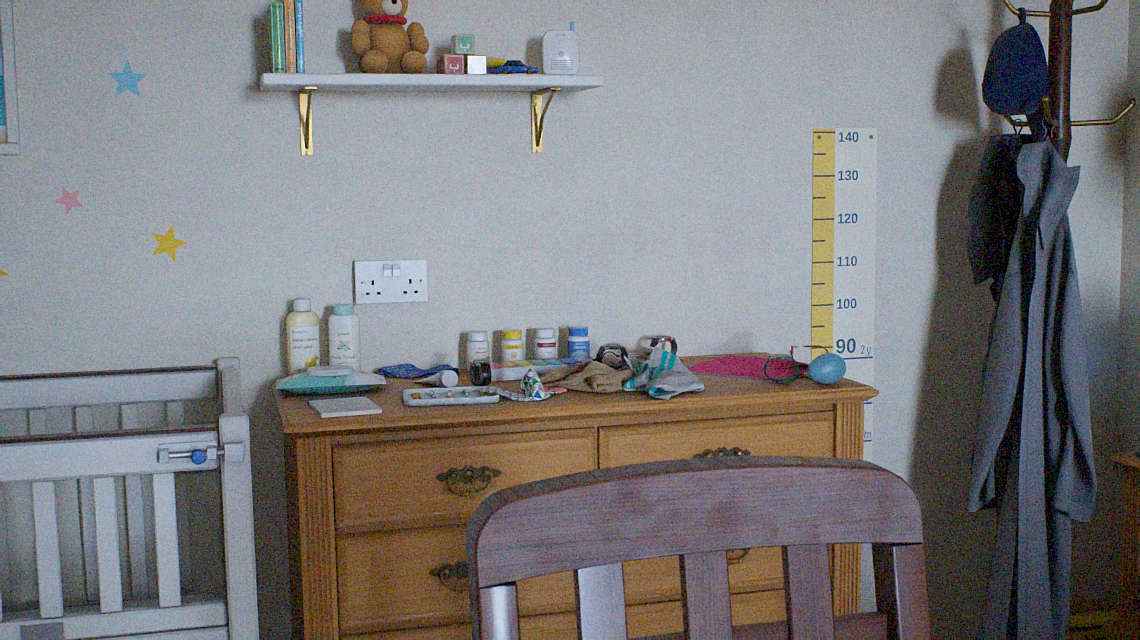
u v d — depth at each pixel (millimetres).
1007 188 2817
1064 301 2612
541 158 2743
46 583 1912
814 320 2954
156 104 2522
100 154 2505
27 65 2451
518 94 2714
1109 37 3087
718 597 1104
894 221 2985
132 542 2557
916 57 2954
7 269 2482
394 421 2195
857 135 2931
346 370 2440
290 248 2623
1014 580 2705
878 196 2967
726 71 2833
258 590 2683
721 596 1105
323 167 2623
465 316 2737
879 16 2917
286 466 2573
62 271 2510
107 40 2485
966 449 3106
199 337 2594
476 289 2737
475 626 1048
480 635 1034
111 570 1936
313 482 2188
